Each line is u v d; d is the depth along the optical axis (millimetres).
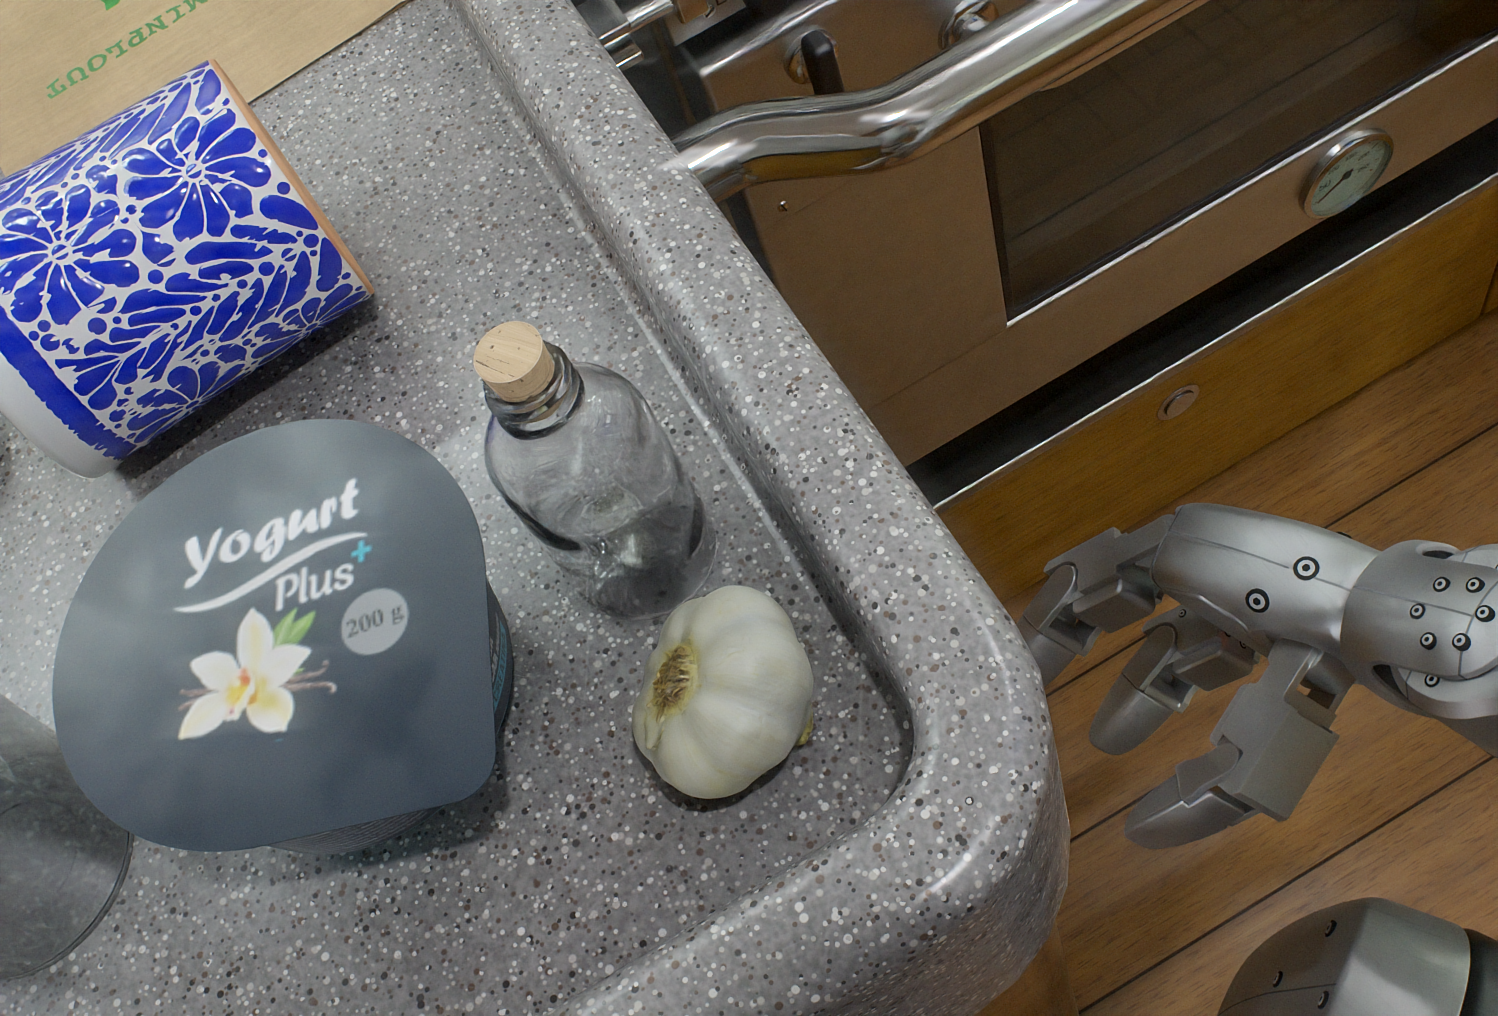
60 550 440
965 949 327
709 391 391
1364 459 1344
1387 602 459
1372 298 1173
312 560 344
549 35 455
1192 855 1213
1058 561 579
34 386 391
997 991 378
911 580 341
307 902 369
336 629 333
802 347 380
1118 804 1246
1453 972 496
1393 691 473
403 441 355
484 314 447
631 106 435
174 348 404
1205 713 1266
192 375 413
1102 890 1216
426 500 345
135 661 342
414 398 438
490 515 412
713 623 340
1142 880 1213
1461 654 433
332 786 315
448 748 313
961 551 347
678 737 332
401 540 341
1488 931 1138
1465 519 1296
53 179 397
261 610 340
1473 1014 482
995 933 334
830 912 309
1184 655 586
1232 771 499
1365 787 1208
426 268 461
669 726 335
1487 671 431
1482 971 495
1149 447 1183
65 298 389
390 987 353
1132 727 601
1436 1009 489
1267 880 1191
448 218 470
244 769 322
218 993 363
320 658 331
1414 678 450
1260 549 501
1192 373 1122
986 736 319
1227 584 505
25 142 531
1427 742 1214
